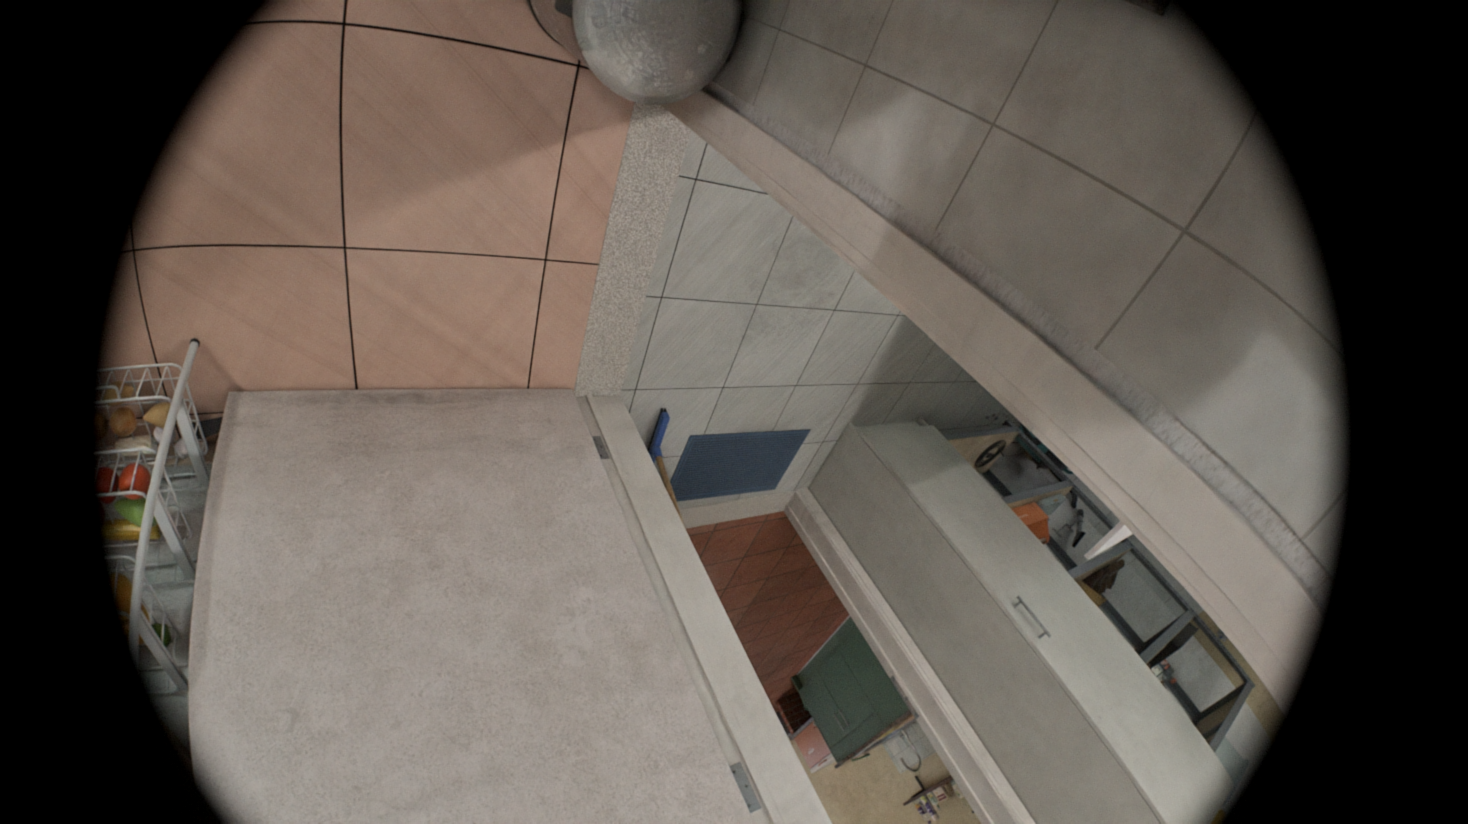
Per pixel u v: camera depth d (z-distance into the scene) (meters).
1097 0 0.370
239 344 1.083
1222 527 0.338
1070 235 0.422
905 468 2.257
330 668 0.825
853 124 0.612
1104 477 0.413
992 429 3.038
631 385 1.697
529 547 1.146
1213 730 1.952
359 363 1.253
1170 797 1.418
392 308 1.202
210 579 0.836
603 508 1.298
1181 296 0.357
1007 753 1.826
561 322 1.432
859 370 2.177
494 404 1.425
